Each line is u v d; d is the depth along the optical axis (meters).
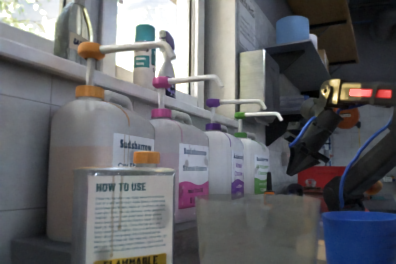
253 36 1.792
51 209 0.569
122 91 0.813
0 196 0.562
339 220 0.405
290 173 0.934
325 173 1.675
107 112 0.567
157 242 0.390
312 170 1.702
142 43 0.576
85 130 0.557
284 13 2.470
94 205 0.360
